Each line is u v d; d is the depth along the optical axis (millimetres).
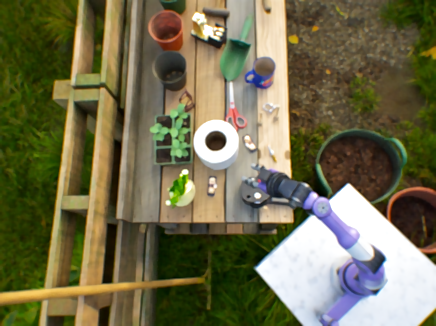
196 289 2012
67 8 2590
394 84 2231
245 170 1358
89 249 1161
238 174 1357
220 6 1531
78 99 1304
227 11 1507
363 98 2223
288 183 910
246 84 1448
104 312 1564
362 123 2187
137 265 1652
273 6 1526
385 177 1857
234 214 1320
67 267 1250
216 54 1497
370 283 1015
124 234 1483
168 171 1386
